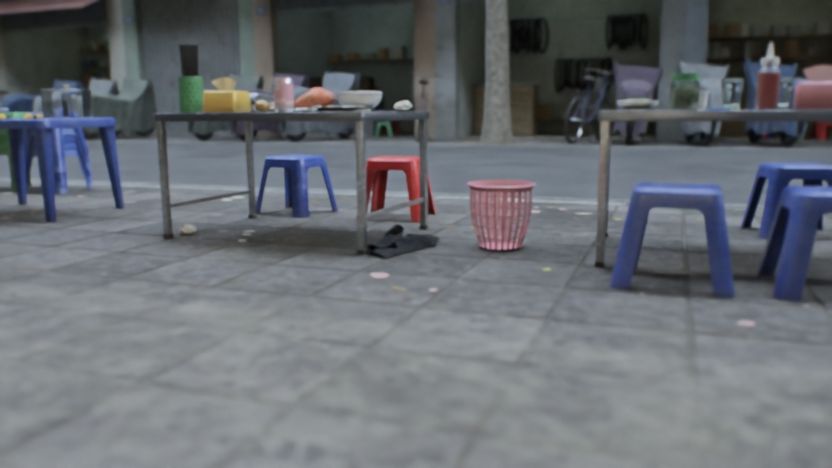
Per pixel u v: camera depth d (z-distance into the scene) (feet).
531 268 6.759
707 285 6.061
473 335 4.756
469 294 5.821
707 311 5.274
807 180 8.785
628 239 5.907
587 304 5.502
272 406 3.626
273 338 4.694
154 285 6.149
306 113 7.414
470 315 5.226
